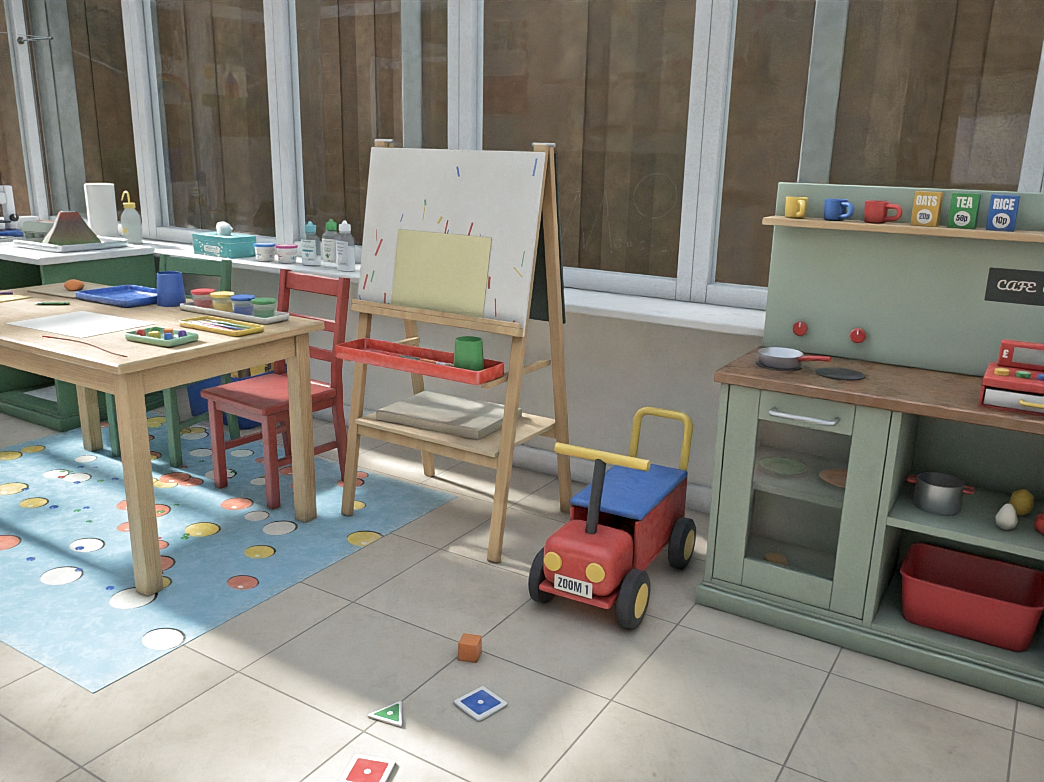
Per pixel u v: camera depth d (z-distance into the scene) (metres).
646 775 1.462
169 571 2.112
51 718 1.571
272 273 3.293
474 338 2.133
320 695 1.654
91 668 1.720
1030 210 1.754
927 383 1.806
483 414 2.377
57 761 1.464
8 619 1.887
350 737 1.539
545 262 2.231
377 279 2.333
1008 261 1.794
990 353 1.848
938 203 1.780
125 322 2.212
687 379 2.482
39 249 3.110
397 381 3.074
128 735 1.531
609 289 2.598
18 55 3.842
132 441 1.891
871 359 1.980
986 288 1.825
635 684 1.710
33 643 1.800
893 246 1.904
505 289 2.124
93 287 2.688
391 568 2.154
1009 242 1.785
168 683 1.680
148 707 1.608
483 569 2.160
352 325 3.131
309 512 2.401
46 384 3.435
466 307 2.184
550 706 1.637
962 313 1.860
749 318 2.250
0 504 2.473
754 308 2.376
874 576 1.797
